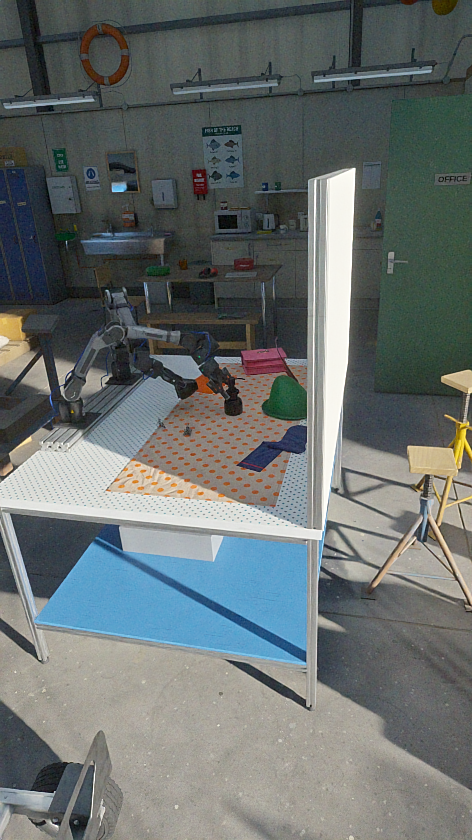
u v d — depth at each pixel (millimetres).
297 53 6200
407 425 3649
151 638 1809
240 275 4951
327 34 6058
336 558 2463
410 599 2213
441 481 3003
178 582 2048
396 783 1565
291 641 1770
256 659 1734
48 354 3540
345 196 1647
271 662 1724
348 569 2393
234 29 6231
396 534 2599
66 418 2038
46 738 1741
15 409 3317
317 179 1087
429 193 3507
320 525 1439
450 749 1647
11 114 7205
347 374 4572
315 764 1625
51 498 1653
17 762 1674
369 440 3480
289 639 1778
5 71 6998
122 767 1644
